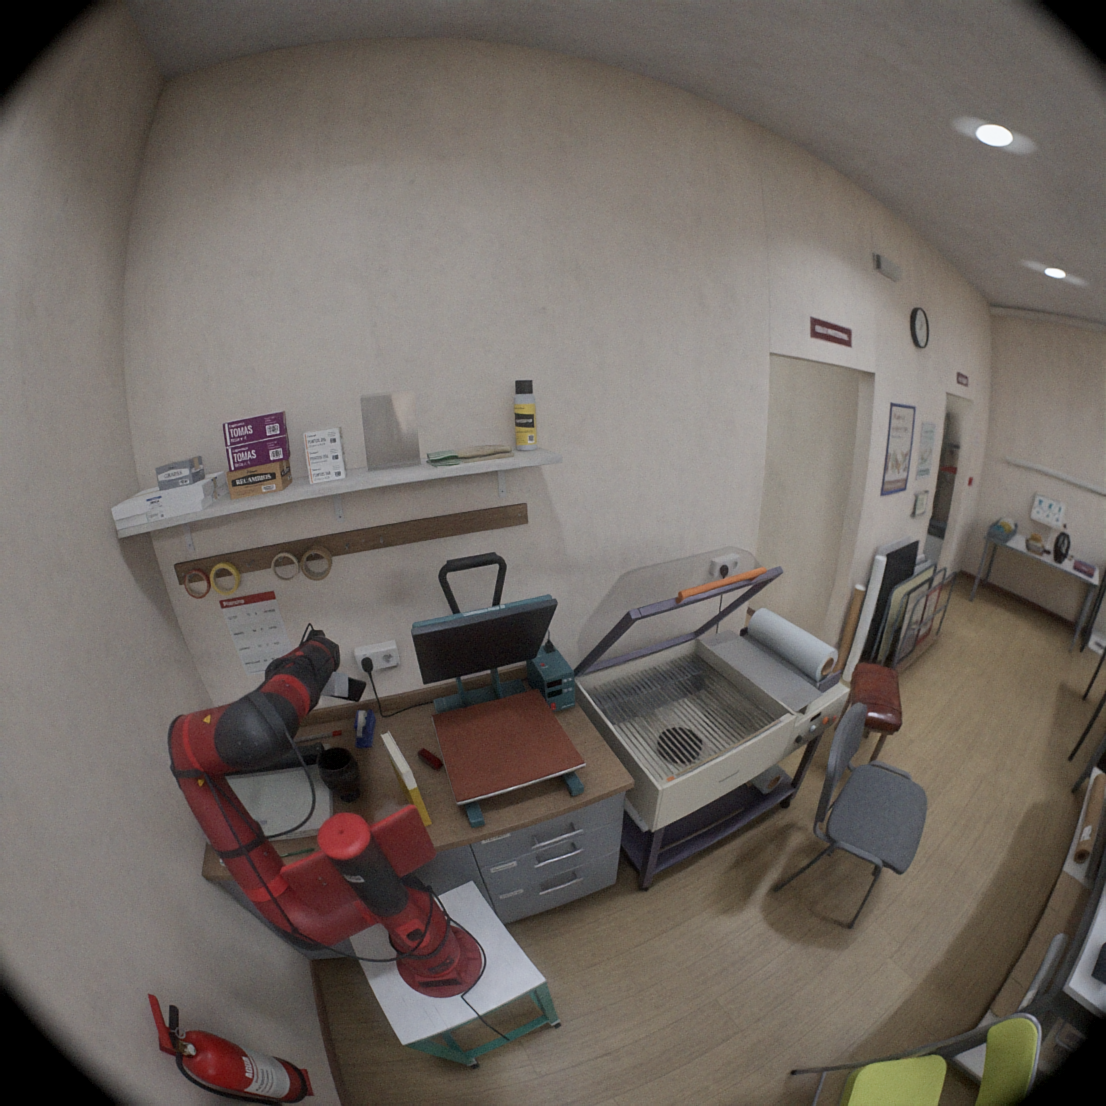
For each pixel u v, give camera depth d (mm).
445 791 1164
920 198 1518
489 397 1328
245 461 936
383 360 1160
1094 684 1750
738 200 1426
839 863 1440
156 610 956
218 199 753
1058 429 2541
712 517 1863
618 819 1296
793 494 3055
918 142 997
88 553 638
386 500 1296
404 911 540
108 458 747
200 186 702
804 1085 492
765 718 1529
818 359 1869
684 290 1472
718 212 1413
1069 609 2604
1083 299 1477
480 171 1058
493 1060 772
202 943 520
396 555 1361
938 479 4219
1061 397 2411
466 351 1252
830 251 1708
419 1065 704
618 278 1360
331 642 886
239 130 675
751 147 1356
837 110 1023
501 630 1149
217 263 837
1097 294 1230
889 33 424
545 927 1358
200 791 448
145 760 687
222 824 457
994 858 1076
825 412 2636
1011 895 827
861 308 1916
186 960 418
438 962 596
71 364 527
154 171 585
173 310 819
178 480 870
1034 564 3062
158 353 839
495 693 1548
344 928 517
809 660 1567
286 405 1079
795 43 684
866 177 1534
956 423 3824
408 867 599
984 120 577
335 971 1024
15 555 362
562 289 1301
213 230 788
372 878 483
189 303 838
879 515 2550
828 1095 403
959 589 3735
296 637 1291
